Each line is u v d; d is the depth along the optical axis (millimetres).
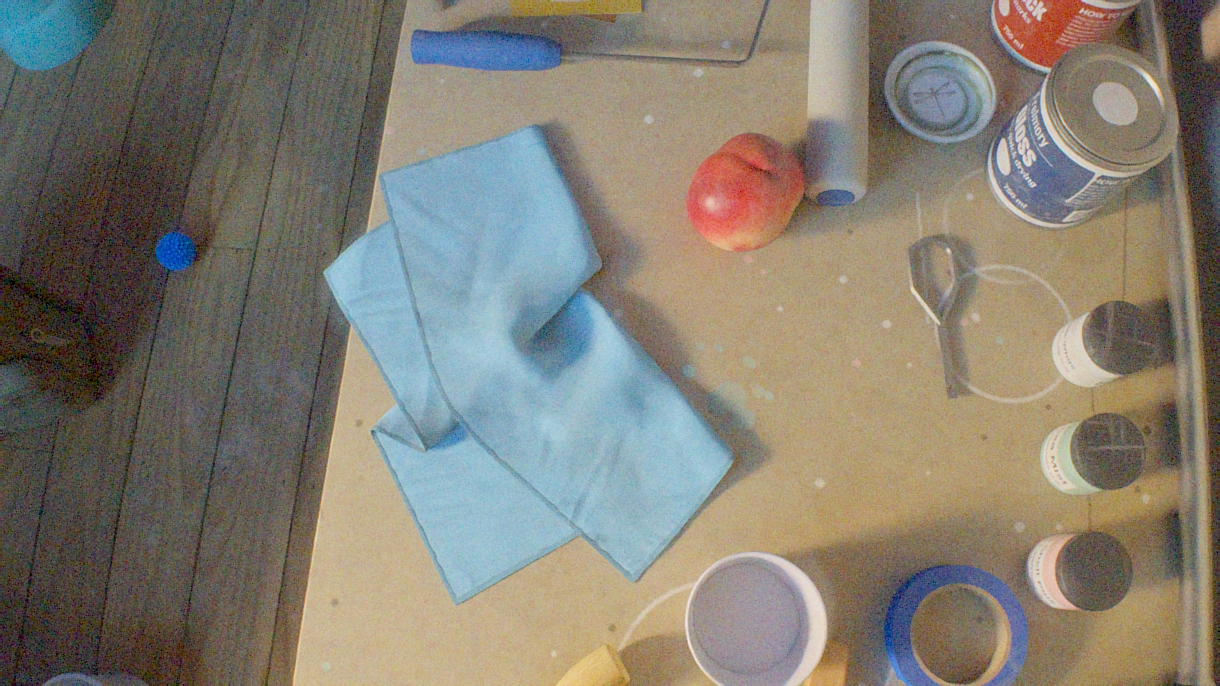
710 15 764
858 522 652
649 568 646
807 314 693
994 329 687
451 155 733
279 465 1468
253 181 1602
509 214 718
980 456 662
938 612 634
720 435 670
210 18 1694
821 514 654
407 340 693
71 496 1460
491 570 647
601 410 661
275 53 1669
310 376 1506
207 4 1703
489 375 671
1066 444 620
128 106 1650
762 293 698
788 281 701
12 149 1635
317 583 648
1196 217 748
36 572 1428
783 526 652
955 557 644
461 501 660
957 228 709
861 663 626
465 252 710
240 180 1603
